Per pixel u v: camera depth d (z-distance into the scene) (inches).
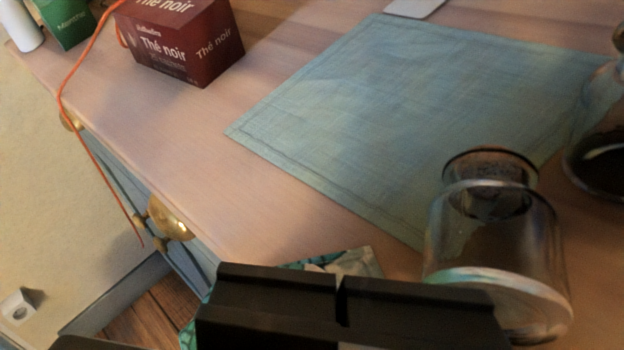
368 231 11.03
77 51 26.21
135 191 29.75
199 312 3.27
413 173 11.57
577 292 8.47
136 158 16.81
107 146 19.13
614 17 12.57
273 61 17.64
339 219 11.58
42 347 48.78
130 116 19.01
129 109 19.43
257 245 12.02
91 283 48.45
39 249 43.03
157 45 18.88
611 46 11.95
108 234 46.71
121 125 18.80
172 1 18.42
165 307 50.47
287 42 18.17
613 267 8.52
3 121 35.90
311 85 15.61
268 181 13.43
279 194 12.92
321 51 16.85
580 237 9.10
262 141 14.62
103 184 43.64
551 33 13.07
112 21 27.28
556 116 11.12
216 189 14.05
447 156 11.52
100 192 43.86
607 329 7.92
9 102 35.50
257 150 14.42
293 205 12.46
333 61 16.07
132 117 18.89
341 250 10.96
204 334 3.22
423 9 15.89
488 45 13.65
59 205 42.06
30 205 40.46
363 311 3.34
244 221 12.75
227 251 12.30
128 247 48.99
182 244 27.64
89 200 43.59
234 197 13.53
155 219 20.31
